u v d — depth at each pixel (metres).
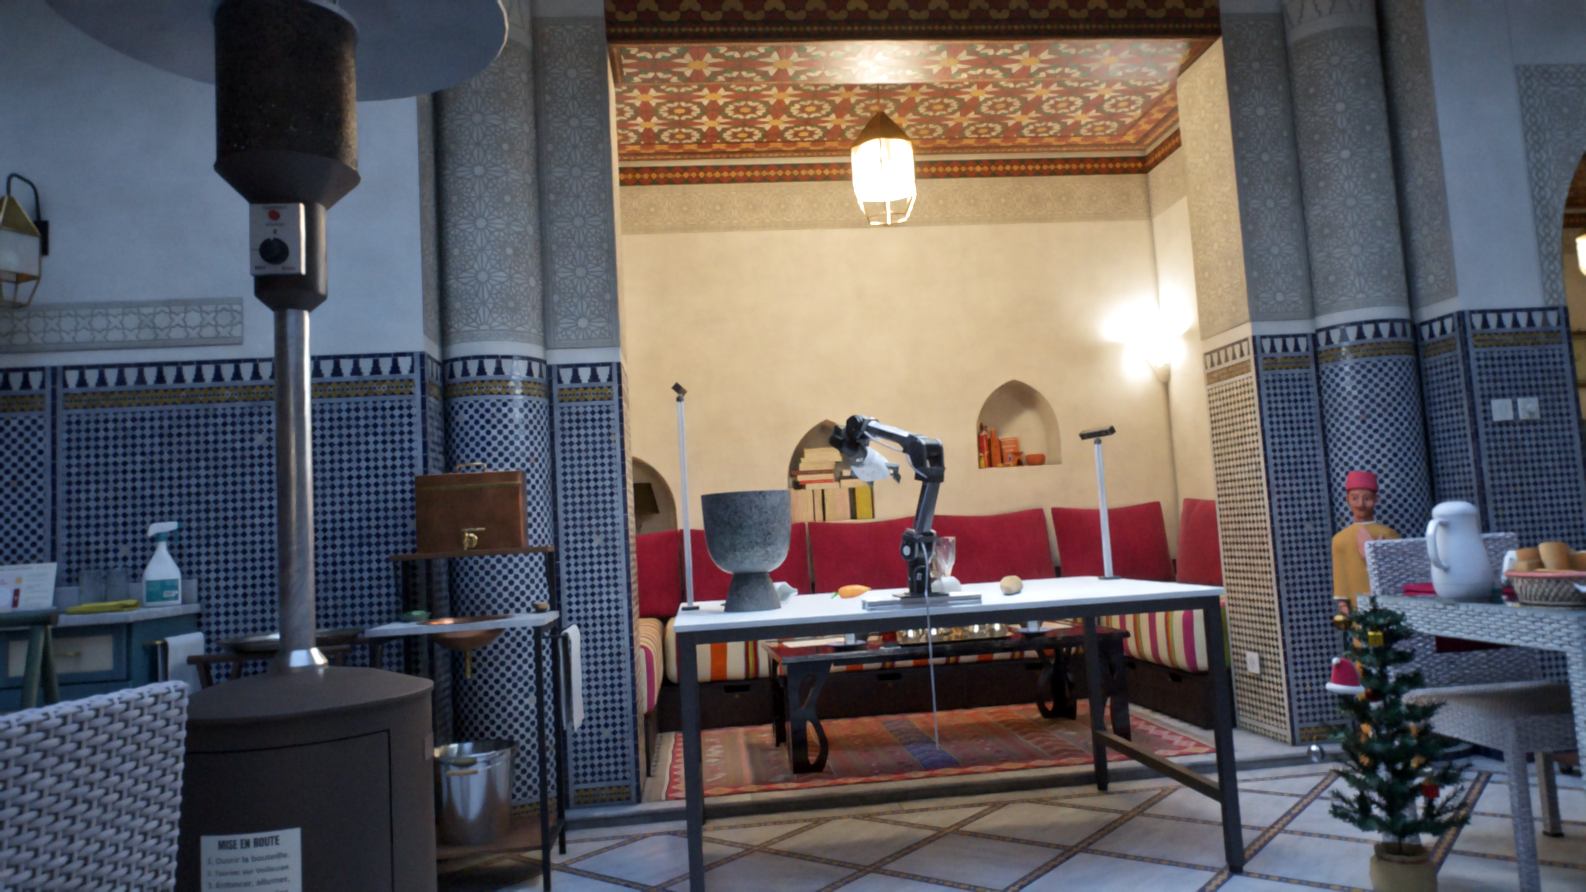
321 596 3.516
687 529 3.452
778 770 4.308
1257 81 4.450
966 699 5.525
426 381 3.630
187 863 1.666
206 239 3.588
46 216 3.540
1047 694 5.572
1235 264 4.434
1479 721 2.707
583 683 3.932
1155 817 3.500
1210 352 4.682
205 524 3.499
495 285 3.866
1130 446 6.594
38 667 1.779
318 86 2.120
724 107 5.724
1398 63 4.320
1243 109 4.432
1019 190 6.672
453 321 3.863
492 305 3.854
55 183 3.553
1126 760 4.129
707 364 6.363
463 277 3.860
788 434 6.373
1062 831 3.406
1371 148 4.281
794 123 6.004
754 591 3.178
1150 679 5.145
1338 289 4.284
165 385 3.527
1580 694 2.221
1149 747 4.317
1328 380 4.314
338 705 1.725
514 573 3.783
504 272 3.885
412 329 3.632
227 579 3.490
